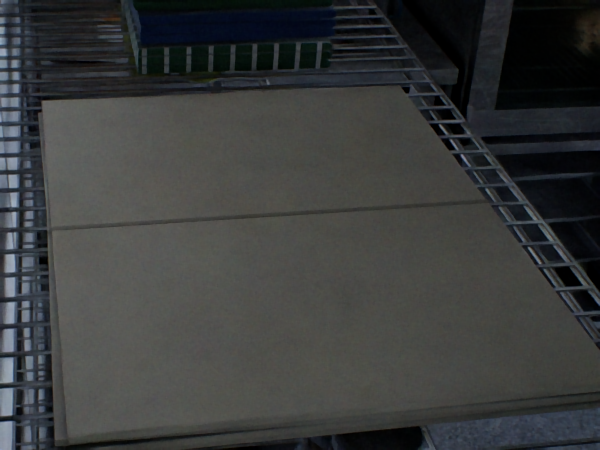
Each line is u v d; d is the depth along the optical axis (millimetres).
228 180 756
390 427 574
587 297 3104
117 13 1094
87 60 2513
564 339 612
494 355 597
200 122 833
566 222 3198
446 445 2790
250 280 651
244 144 804
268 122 837
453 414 576
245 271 659
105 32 1046
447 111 2649
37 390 1585
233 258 671
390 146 810
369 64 2573
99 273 651
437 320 623
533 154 2986
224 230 699
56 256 665
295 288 645
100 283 642
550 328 621
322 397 561
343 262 672
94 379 567
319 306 631
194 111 849
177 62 961
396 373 581
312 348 596
